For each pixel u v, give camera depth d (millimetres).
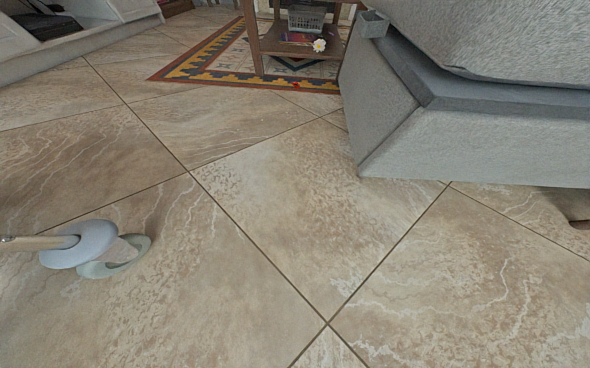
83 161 459
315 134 598
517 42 115
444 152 255
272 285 312
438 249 374
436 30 159
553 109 172
